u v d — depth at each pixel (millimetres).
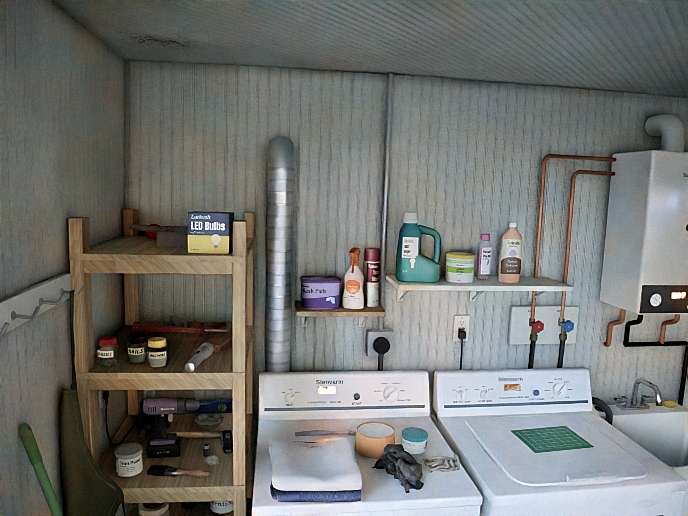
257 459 1738
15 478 1161
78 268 1476
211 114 2040
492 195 2227
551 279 2235
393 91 2117
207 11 1390
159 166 2041
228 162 2072
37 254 1280
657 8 1222
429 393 2310
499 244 2260
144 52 1847
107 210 1824
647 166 2036
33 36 1218
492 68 1936
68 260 1480
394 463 1662
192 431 1919
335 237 2166
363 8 1338
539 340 2322
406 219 2049
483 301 2285
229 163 2073
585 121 2236
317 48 1748
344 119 2107
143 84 1992
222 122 2049
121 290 2009
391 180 2164
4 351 1119
